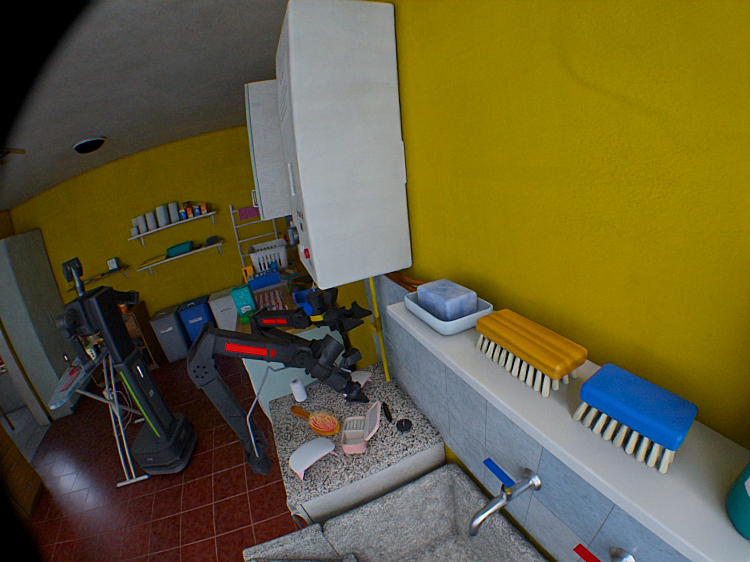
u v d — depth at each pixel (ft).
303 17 1.251
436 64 1.398
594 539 1.333
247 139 9.311
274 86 3.811
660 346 0.894
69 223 6.040
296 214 2.228
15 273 3.871
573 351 0.973
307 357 2.394
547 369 0.948
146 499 4.246
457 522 2.894
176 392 7.747
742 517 0.431
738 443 0.680
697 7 0.412
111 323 3.903
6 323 3.800
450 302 1.403
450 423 2.553
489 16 0.992
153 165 7.570
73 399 6.152
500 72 1.086
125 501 4.016
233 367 9.078
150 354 8.591
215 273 10.383
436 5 1.208
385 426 2.949
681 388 0.850
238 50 3.641
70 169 4.864
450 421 2.540
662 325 0.872
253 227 10.691
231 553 3.739
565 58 0.828
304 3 1.207
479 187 1.457
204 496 4.697
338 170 1.782
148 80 3.176
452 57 1.280
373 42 1.540
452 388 2.315
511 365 1.125
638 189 0.813
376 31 1.513
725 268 0.649
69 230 6.114
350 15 1.383
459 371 1.184
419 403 3.101
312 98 1.515
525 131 1.107
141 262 8.431
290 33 1.268
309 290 5.696
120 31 1.582
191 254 9.584
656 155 0.723
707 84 0.509
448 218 1.769
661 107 0.648
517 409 0.949
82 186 5.988
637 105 0.706
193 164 8.490
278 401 3.291
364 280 3.561
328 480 2.355
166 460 4.762
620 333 1.025
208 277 10.260
